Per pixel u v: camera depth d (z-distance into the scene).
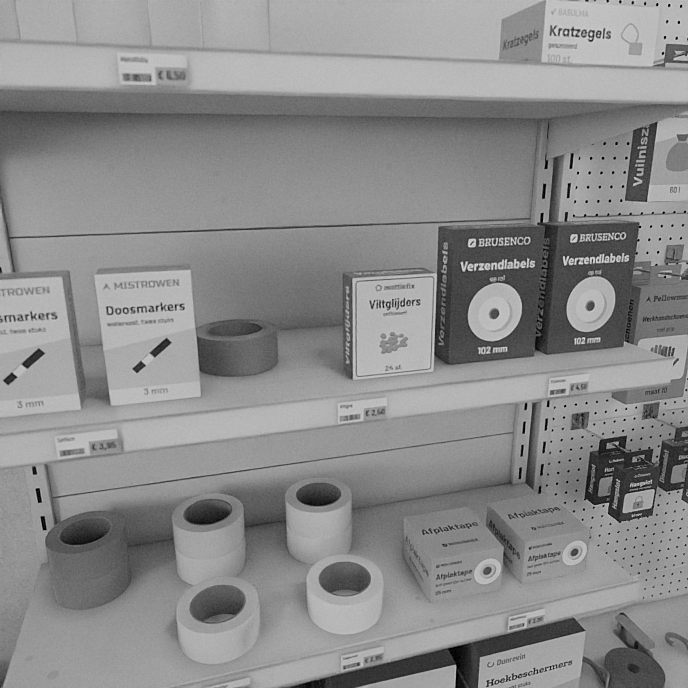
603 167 1.066
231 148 0.884
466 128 0.976
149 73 0.539
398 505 1.123
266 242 0.936
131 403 0.672
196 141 0.869
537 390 0.759
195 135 0.866
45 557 0.966
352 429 1.070
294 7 0.856
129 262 0.888
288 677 0.774
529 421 1.162
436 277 0.734
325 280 0.980
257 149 0.895
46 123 0.810
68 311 0.633
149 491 0.995
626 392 0.988
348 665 0.791
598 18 0.703
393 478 1.122
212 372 0.762
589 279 0.818
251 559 0.972
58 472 0.944
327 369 0.783
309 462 1.064
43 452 0.609
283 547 1.002
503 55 0.774
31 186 0.826
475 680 0.973
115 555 0.874
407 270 0.750
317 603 0.817
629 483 1.048
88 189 0.847
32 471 0.922
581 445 1.228
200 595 0.827
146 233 0.885
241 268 0.937
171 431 0.640
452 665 0.936
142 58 0.534
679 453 1.153
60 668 0.763
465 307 0.777
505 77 0.636
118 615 0.853
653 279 0.959
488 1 0.930
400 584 0.910
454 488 1.168
